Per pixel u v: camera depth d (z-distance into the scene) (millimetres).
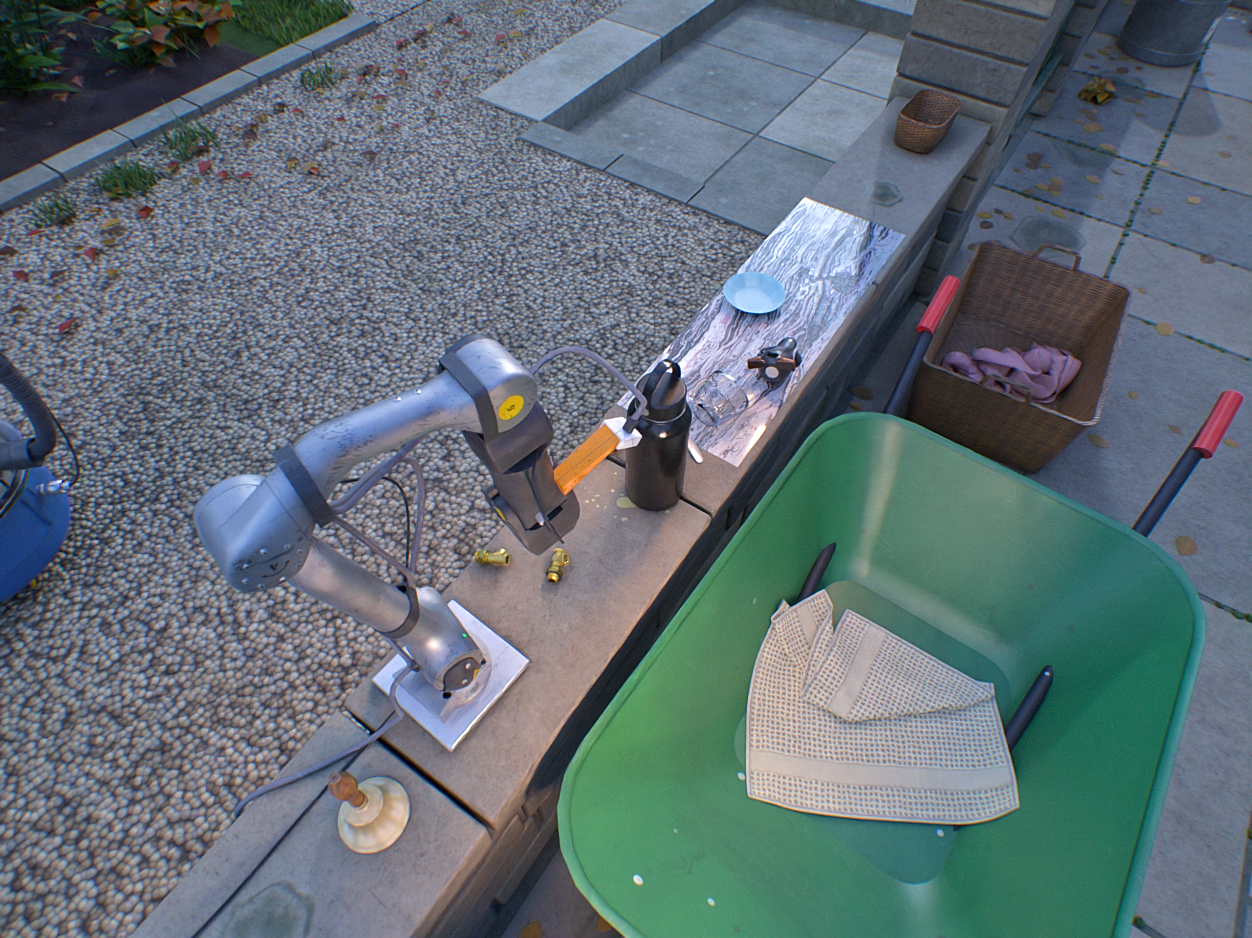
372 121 2693
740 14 3499
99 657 1470
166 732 1385
